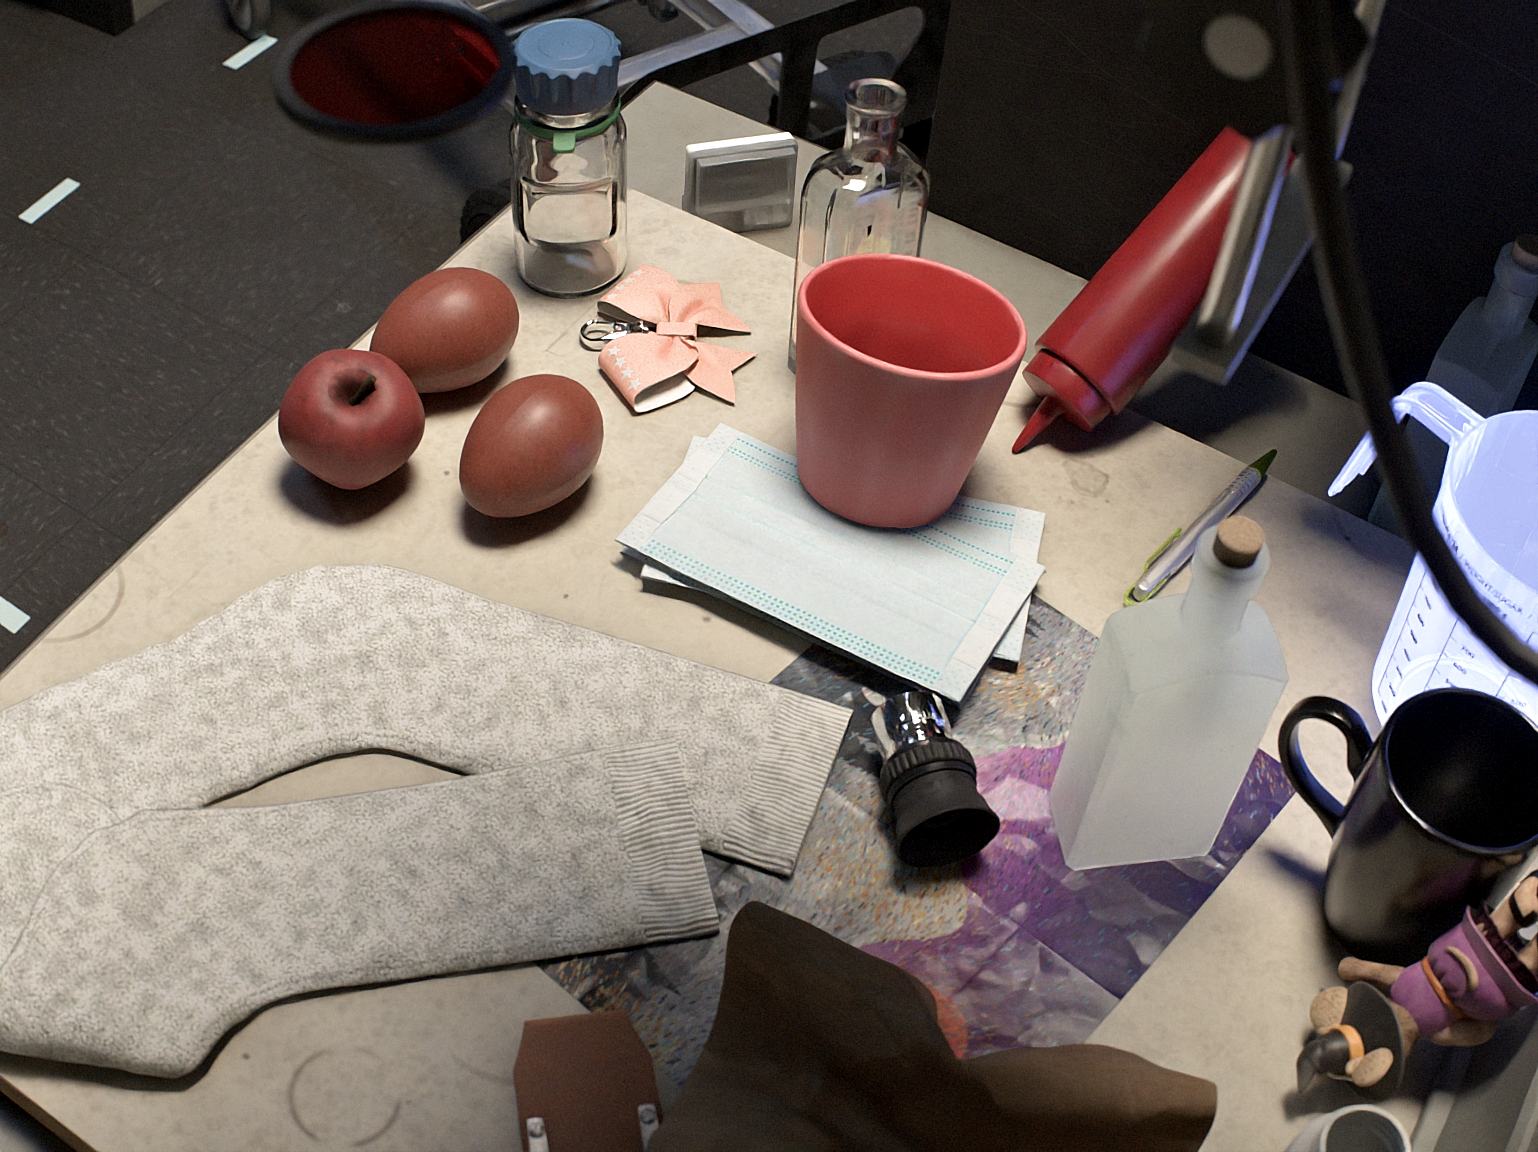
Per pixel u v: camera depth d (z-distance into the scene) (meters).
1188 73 0.374
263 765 0.792
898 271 0.911
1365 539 0.939
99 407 2.023
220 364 2.079
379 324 0.923
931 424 0.846
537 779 0.792
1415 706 0.734
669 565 0.872
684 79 1.740
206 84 2.424
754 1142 0.654
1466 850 0.686
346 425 0.856
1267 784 0.835
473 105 0.438
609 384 0.967
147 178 2.287
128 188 2.272
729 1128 0.663
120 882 0.726
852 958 0.694
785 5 2.629
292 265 2.195
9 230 2.209
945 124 1.082
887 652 0.848
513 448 0.863
